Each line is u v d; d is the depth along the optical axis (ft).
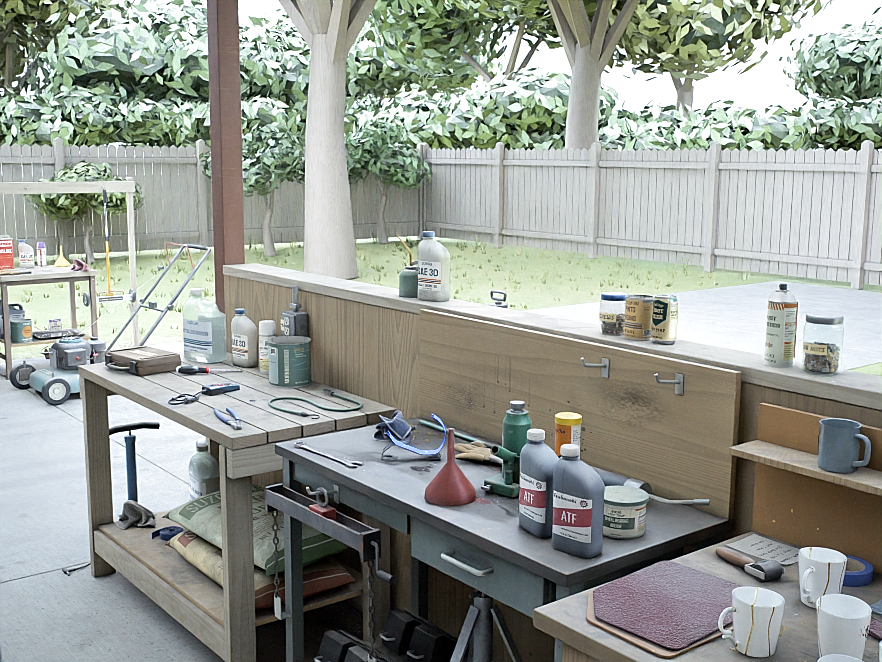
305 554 11.166
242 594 10.621
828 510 7.293
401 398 11.479
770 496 7.661
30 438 20.412
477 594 9.041
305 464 9.519
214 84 14.285
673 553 8.098
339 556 12.868
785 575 6.997
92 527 13.655
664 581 6.779
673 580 6.796
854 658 5.168
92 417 13.451
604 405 8.868
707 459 8.060
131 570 12.692
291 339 12.693
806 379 7.448
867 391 7.086
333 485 9.355
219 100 14.220
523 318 10.053
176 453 19.468
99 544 13.525
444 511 8.103
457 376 10.425
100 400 13.486
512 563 7.514
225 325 13.808
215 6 14.037
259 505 12.160
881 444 6.930
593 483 7.112
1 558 14.404
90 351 24.214
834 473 6.895
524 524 7.694
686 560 7.244
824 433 6.926
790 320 7.759
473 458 9.322
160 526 13.653
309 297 12.821
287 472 9.941
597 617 6.253
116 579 13.725
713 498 8.051
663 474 8.426
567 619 6.312
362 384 12.072
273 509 9.913
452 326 10.408
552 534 7.343
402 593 11.846
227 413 11.092
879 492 6.607
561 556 7.213
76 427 21.247
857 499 7.109
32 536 15.232
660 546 7.485
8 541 15.031
